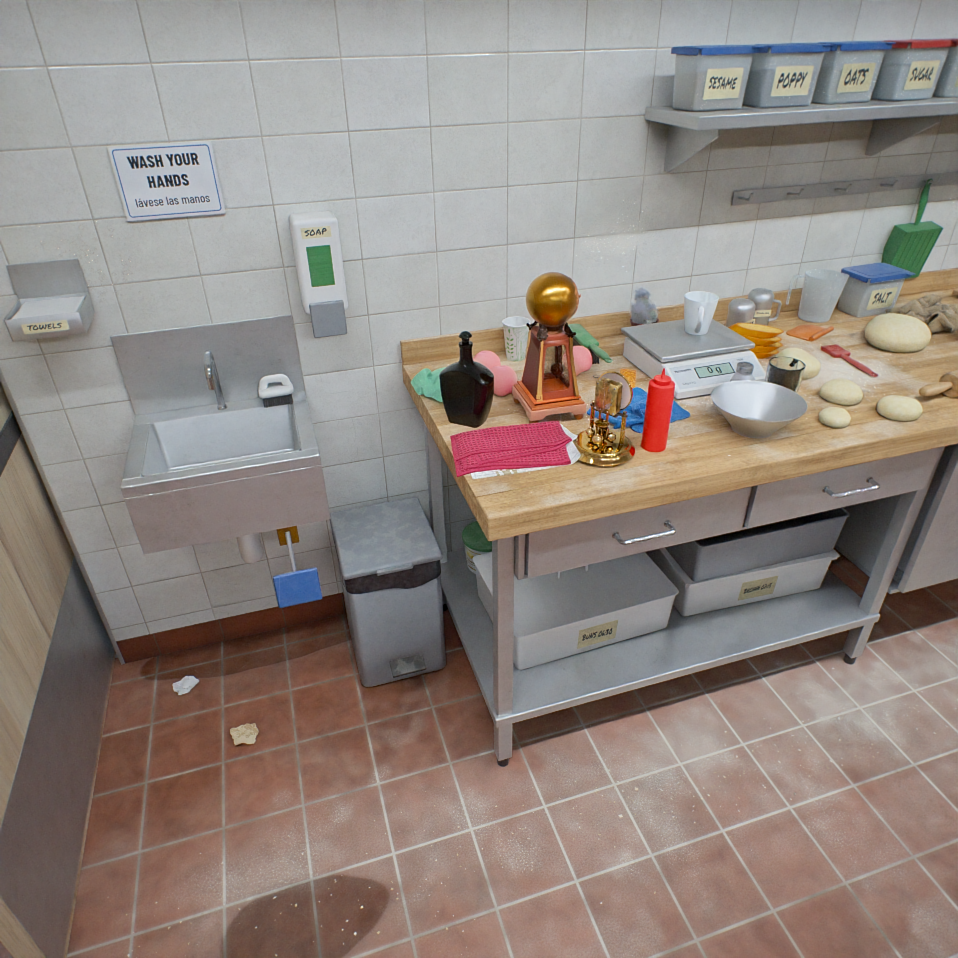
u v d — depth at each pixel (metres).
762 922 1.580
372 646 2.056
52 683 1.728
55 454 1.845
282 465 1.645
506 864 1.699
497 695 1.757
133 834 1.778
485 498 1.424
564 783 1.877
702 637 2.015
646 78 1.804
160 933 1.581
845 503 1.722
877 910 1.597
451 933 1.572
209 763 1.946
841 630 2.058
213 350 1.817
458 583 2.227
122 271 1.669
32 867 1.452
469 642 2.014
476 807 1.824
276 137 1.621
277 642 2.326
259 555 1.938
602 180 1.909
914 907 1.601
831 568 2.593
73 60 1.439
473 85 1.690
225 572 2.196
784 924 1.576
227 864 1.710
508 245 1.923
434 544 1.982
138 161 1.557
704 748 1.960
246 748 1.985
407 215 1.801
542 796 1.847
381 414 2.074
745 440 1.603
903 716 2.039
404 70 1.629
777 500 1.639
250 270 1.755
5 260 1.585
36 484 1.869
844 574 2.563
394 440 2.133
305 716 2.074
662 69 1.804
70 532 1.971
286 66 1.556
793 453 1.551
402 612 2.022
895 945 1.536
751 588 2.085
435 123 1.708
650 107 1.817
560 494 1.431
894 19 1.922
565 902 1.623
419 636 2.093
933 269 2.430
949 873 1.664
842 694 2.109
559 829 1.770
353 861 1.711
